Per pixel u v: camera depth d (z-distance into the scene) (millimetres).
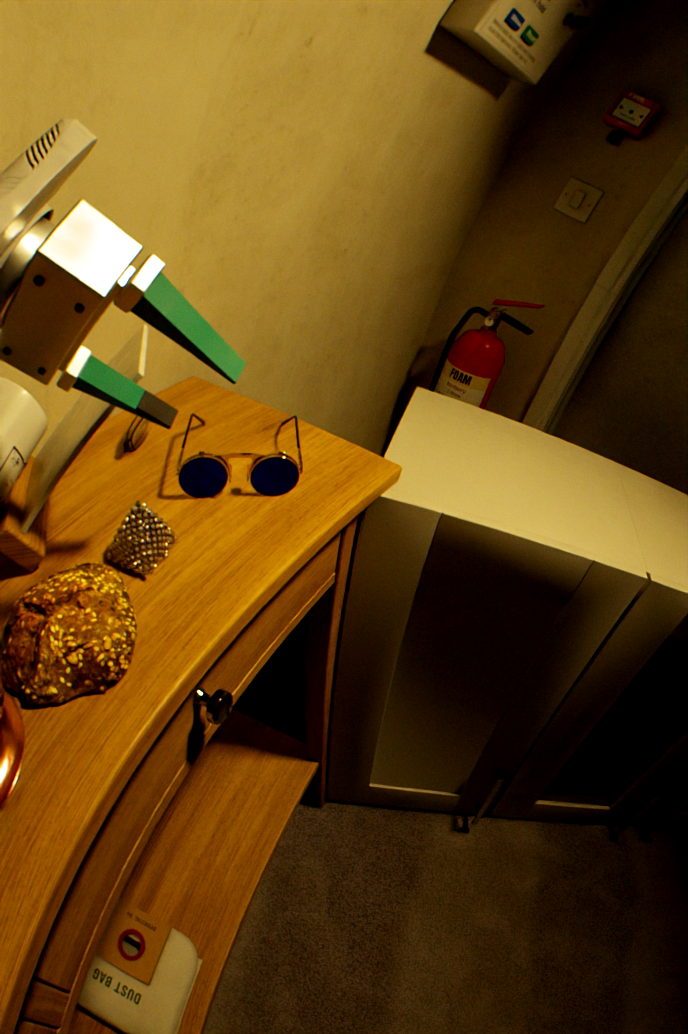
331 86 205
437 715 833
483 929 1021
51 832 152
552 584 659
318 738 765
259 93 144
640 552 725
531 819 1247
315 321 559
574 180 713
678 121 614
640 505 820
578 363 1035
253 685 978
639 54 483
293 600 435
